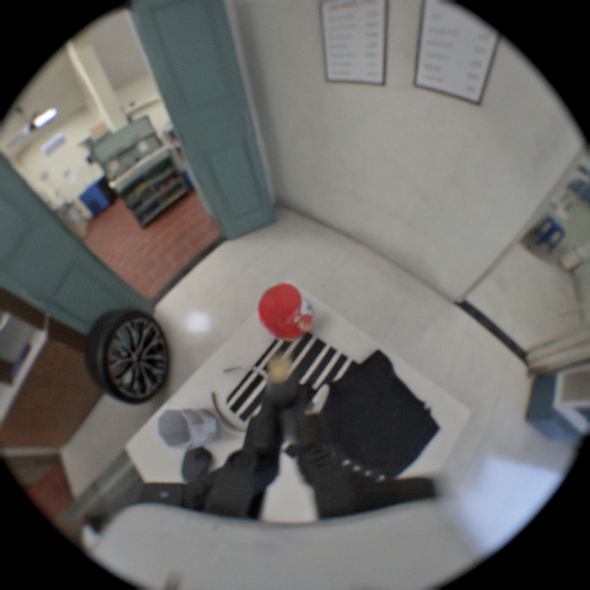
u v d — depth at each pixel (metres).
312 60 0.621
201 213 2.276
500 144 0.376
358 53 0.464
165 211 2.540
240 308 1.496
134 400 0.864
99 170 3.359
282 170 1.642
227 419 0.332
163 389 1.209
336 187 1.396
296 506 0.222
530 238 1.450
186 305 1.576
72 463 0.729
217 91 0.780
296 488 0.245
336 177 1.317
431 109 0.509
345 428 0.289
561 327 0.789
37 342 0.558
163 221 2.387
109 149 1.447
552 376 0.528
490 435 0.665
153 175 2.226
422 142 0.685
